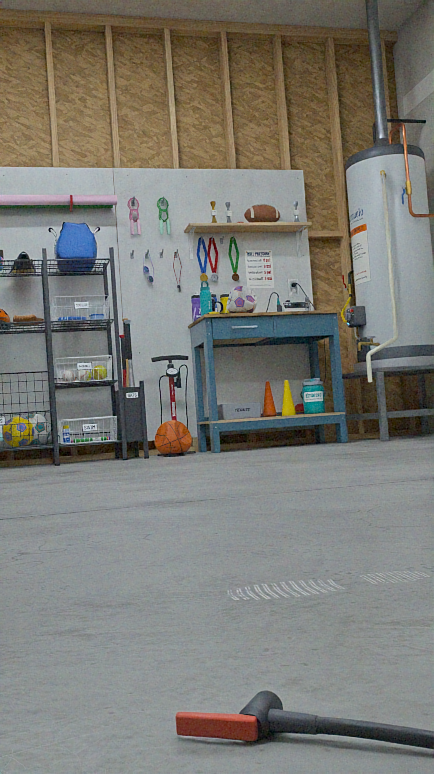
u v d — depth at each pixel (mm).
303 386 5069
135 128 5344
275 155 5574
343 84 5733
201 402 5130
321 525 1256
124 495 2112
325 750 408
